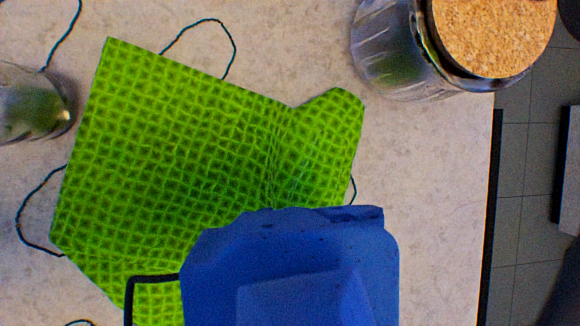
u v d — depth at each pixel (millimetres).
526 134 1329
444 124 240
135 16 193
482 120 245
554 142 1362
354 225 97
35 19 183
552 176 1382
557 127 1355
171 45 197
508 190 1347
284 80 214
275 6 207
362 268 96
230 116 204
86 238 181
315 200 203
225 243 101
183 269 93
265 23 207
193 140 199
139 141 194
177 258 202
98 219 184
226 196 205
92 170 187
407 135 235
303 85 217
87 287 207
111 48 185
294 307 51
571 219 1242
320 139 198
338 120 209
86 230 181
